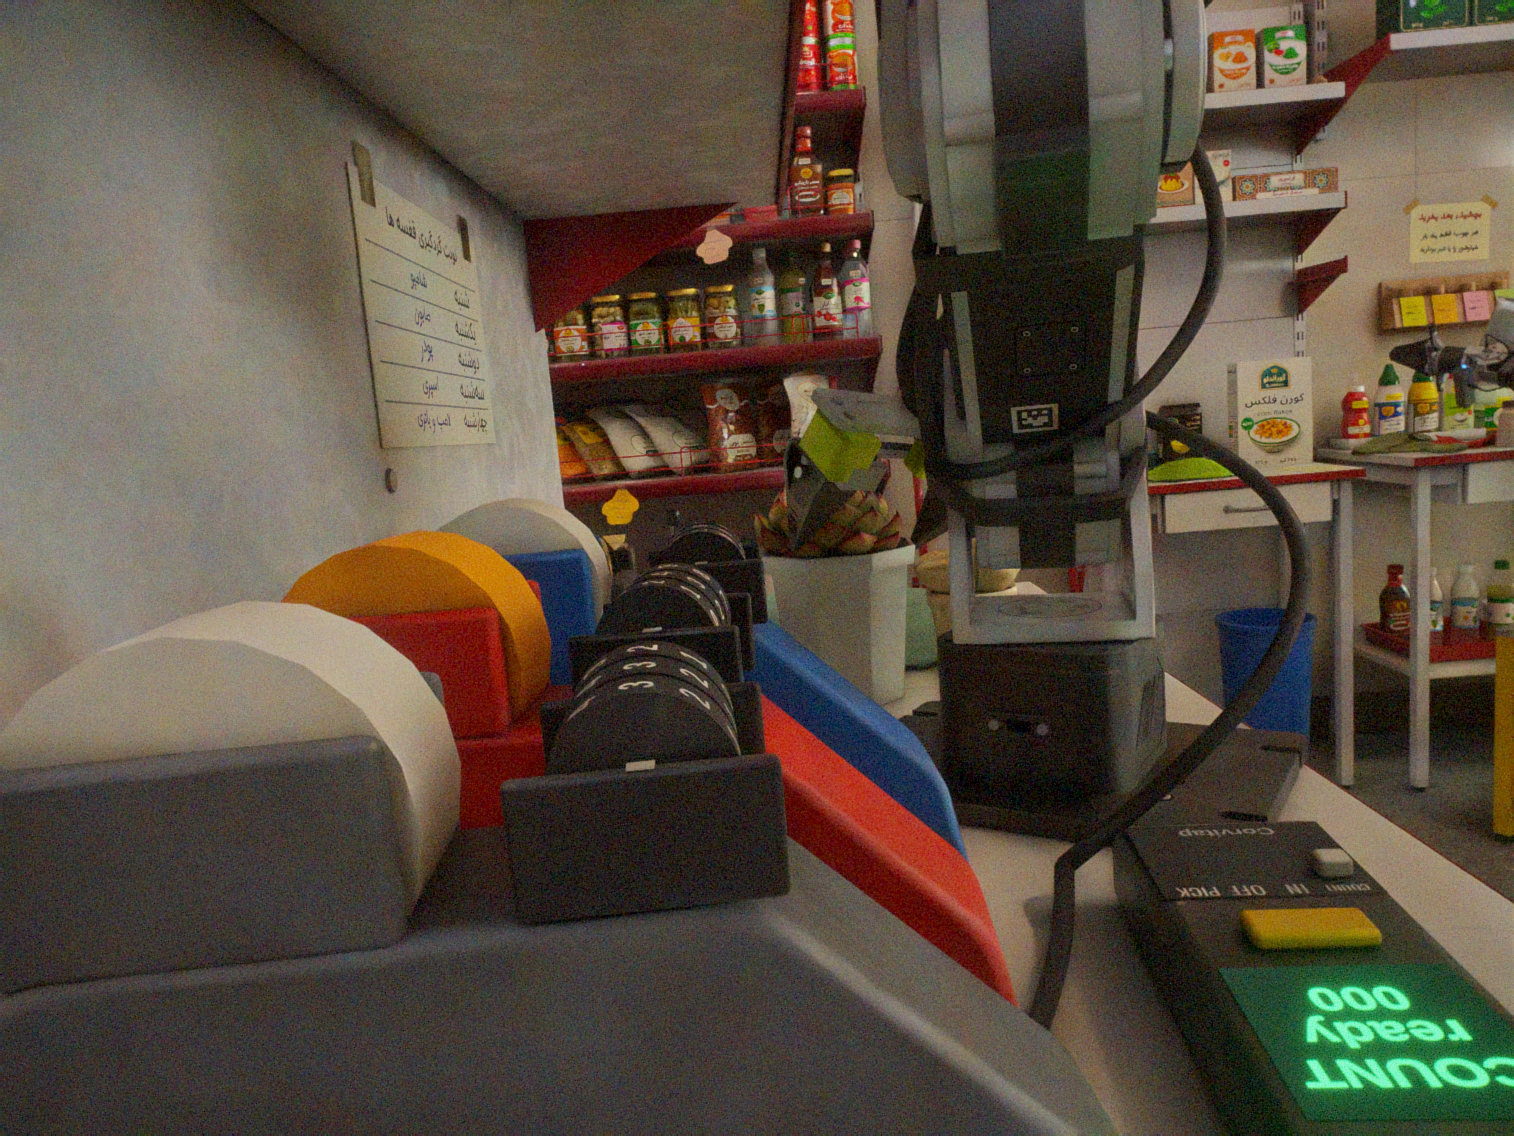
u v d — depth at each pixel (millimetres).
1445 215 2899
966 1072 123
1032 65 259
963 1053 124
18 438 254
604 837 116
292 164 422
